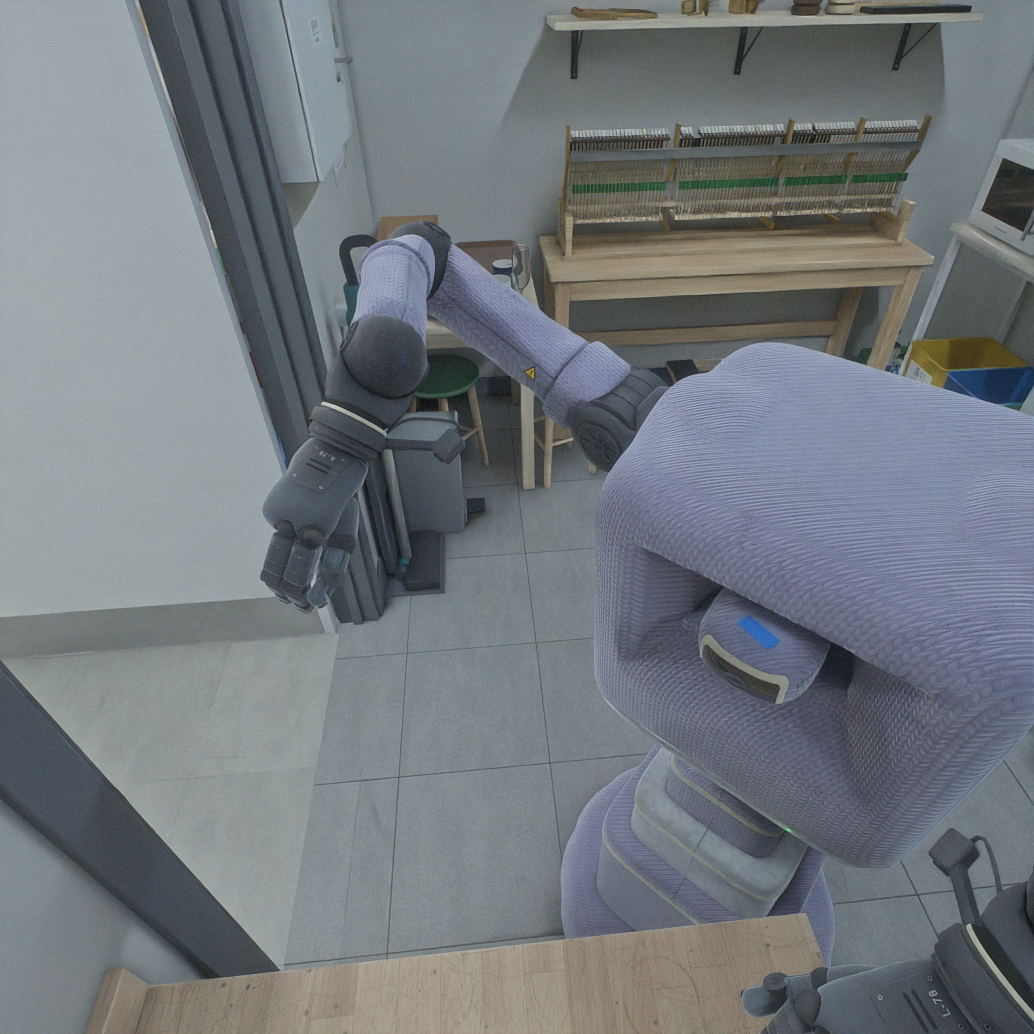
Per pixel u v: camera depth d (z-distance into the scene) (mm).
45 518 1666
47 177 1175
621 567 674
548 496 2579
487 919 1463
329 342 1702
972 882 1511
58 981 553
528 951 675
